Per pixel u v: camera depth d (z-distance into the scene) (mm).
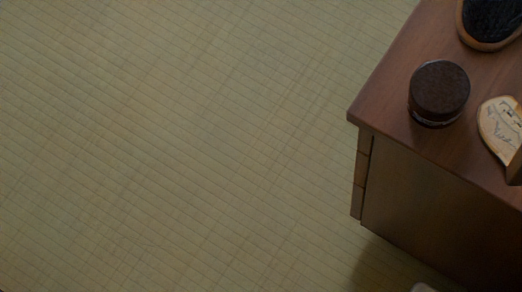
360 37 1406
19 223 1361
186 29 1434
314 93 1385
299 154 1358
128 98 1407
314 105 1379
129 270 1326
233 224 1334
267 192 1344
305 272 1305
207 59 1416
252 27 1426
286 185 1345
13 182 1381
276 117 1378
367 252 1306
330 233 1318
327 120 1370
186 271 1319
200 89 1402
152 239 1337
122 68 1423
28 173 1383
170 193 1356
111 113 1402
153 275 1321
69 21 1455
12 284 1334
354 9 1421
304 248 1315
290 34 1417
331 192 1337
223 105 1391
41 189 1374
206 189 1353
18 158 1392
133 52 1430
